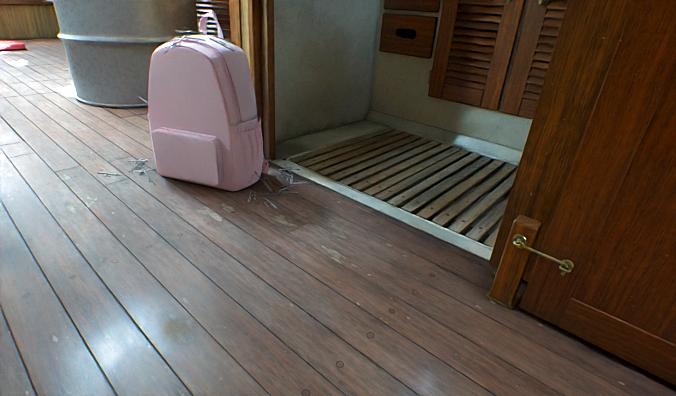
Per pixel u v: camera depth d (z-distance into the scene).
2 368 0.485
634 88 0.443
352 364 0.528
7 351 0.508
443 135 1.477
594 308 0.554
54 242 0.738
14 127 1.340
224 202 0.930
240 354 0.531
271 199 0.959
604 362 0.553
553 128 0.589
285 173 1.105
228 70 0.875
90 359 0.506
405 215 0.917
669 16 0.403
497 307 0.649
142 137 1.320
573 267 0.555
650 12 0.413
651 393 0.509
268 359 0.527
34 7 3.745
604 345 0.559
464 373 0.524
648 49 0.424
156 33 1.588
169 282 0.656
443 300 0.658
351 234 0.833
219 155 0.928
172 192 0.960
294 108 1.341
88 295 0.614
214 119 0.901
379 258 0.761
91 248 0.729
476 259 0.775
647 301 0.506
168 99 0.919
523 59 1.194
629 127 0.458
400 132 1.548
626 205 0.489
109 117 1.514
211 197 0.949
